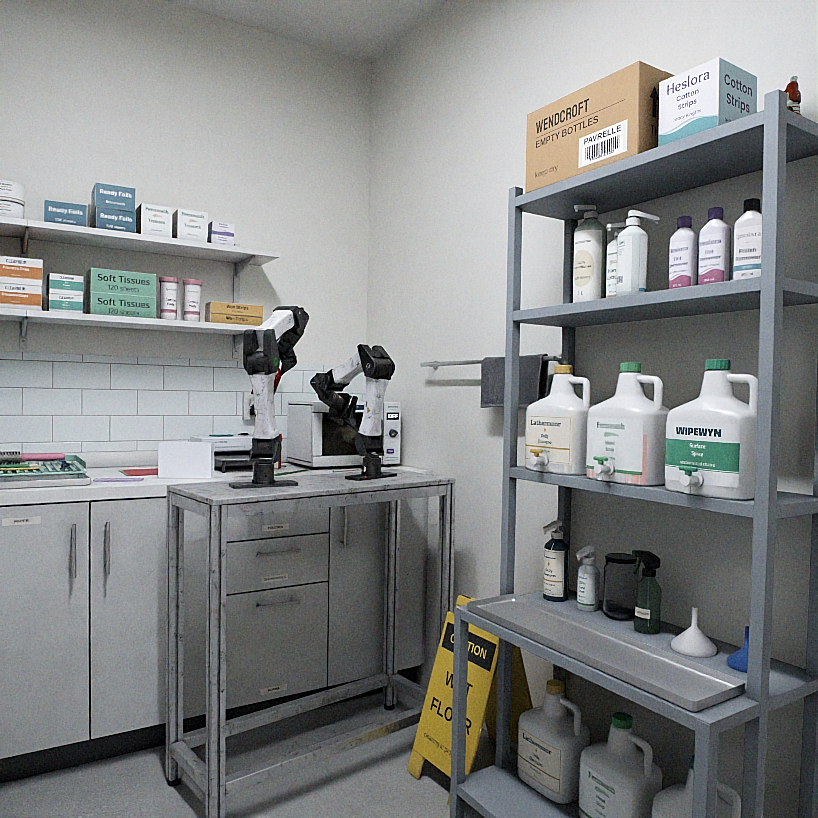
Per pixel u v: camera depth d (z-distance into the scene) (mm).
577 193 1759
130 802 1943
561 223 2115
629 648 1558
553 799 1774
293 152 2970
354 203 3135
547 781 1788
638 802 1564
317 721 2466
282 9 2714
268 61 2896
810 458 1470
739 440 1344
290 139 2960
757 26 1569
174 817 1880
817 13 1452
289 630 2415
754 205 1423
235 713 2400
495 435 2386
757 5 1568
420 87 2802
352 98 3113
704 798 1208
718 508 1366
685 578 1735
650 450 1543
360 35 2906
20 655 1966
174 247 2541
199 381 2777
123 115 2597
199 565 2238
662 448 1562
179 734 2034
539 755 1813
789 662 1504
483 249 2446
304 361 3028
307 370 3029
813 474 1464
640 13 1855
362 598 2569
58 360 2499
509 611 1818
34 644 1985
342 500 2033
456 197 2586
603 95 1632
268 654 2375
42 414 2476
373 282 3135
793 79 1439
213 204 2792
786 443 1515
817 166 1456
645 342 1844
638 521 1862
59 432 2508
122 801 1947
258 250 2653
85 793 1980
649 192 1735
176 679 2031
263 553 2317
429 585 2734
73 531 1998
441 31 2673
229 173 2823
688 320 1731
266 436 2028
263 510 1866
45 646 2001
